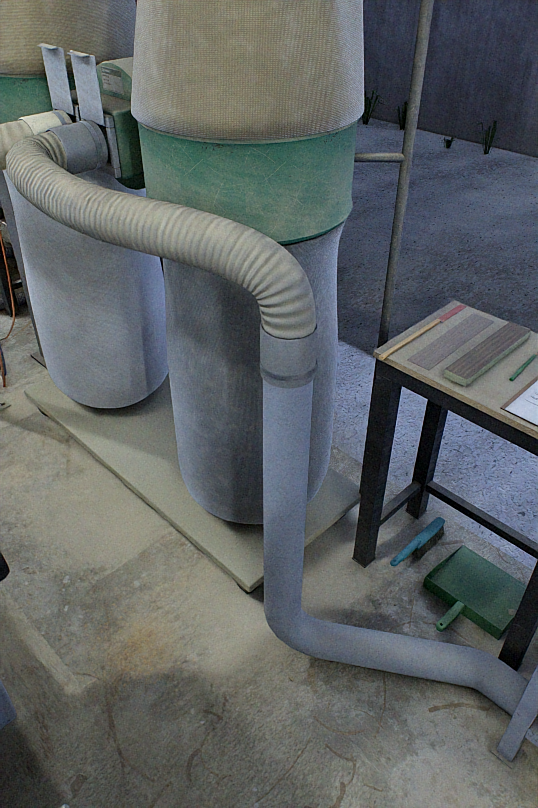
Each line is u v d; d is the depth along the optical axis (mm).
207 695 1713
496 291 3487
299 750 1602
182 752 1598
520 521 2195
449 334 1637
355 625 1879
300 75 1170
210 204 1302
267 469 1367
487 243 3975
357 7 1239
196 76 1162
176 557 2072
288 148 1237
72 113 1563
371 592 1968
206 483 1827
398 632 1861
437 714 1674
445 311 1730
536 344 1602
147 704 1693
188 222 1116
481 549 2100
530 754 1595
